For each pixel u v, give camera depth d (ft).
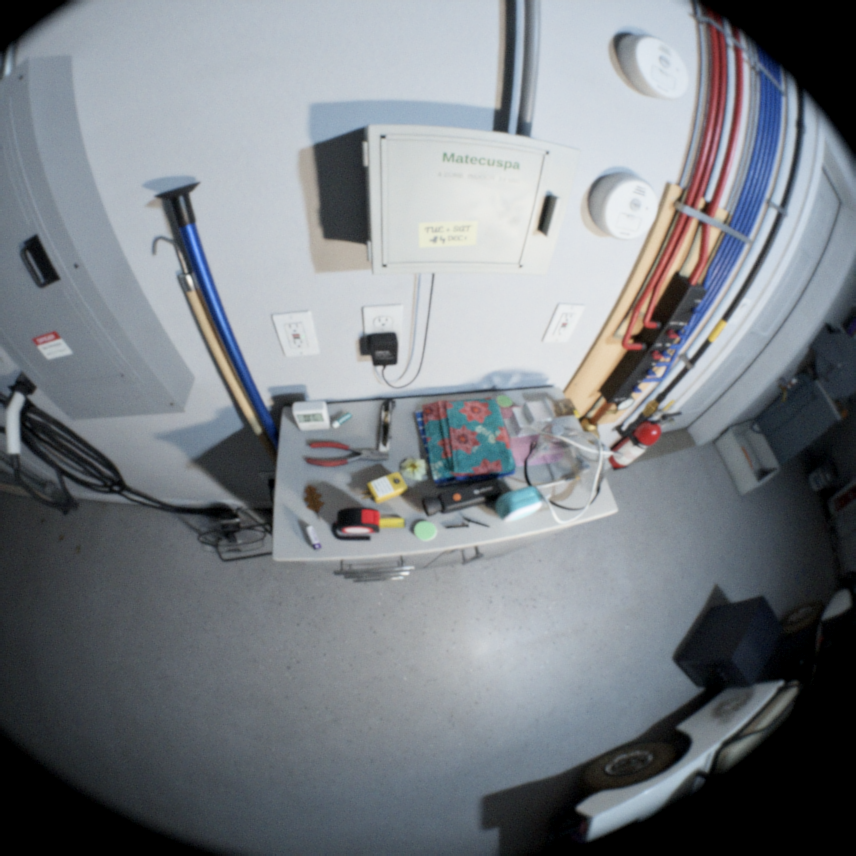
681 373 2.421
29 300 0.963
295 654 3.204
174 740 1.730
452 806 1.157
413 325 1.951
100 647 2.629
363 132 0.993
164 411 1.903
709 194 1.035
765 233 1.113
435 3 0.432
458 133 0.783
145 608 3.356
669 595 3.242
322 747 2.137
